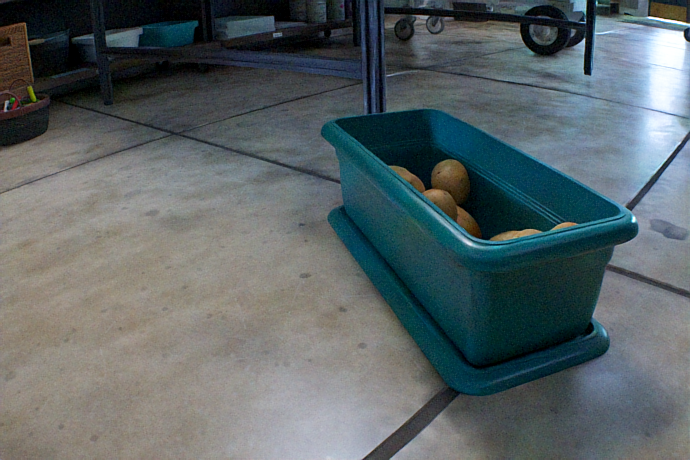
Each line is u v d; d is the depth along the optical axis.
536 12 2.497
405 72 2.157
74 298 0.741
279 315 0.697
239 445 0.502
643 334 0.618
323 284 0.760
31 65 1.804
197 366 0.609
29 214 1.028
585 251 0.507
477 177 0.825
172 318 0.695
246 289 0.754
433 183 0.826
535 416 0.517
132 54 1.678
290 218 0.955
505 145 0.745
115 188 1.128
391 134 0.928
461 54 2.565
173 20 2.505
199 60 1.435
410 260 0.677
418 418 0.531
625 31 4.038
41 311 0.710
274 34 2.542
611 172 1.110
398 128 0.928
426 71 2.157
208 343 0.647
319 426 0.523
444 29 3.609
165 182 1.143
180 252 0.858
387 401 0.552
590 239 0.507
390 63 2.348
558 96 1.753
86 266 0.825
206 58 1.417
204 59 1.419
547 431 0.497
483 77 2.037
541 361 0.572
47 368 0.599
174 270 0.807
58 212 1.028
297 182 1.106
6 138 1.526
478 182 0.824
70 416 0.529
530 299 0.544
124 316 0.700
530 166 0.697
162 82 2.242
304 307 0.711
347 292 0.740
